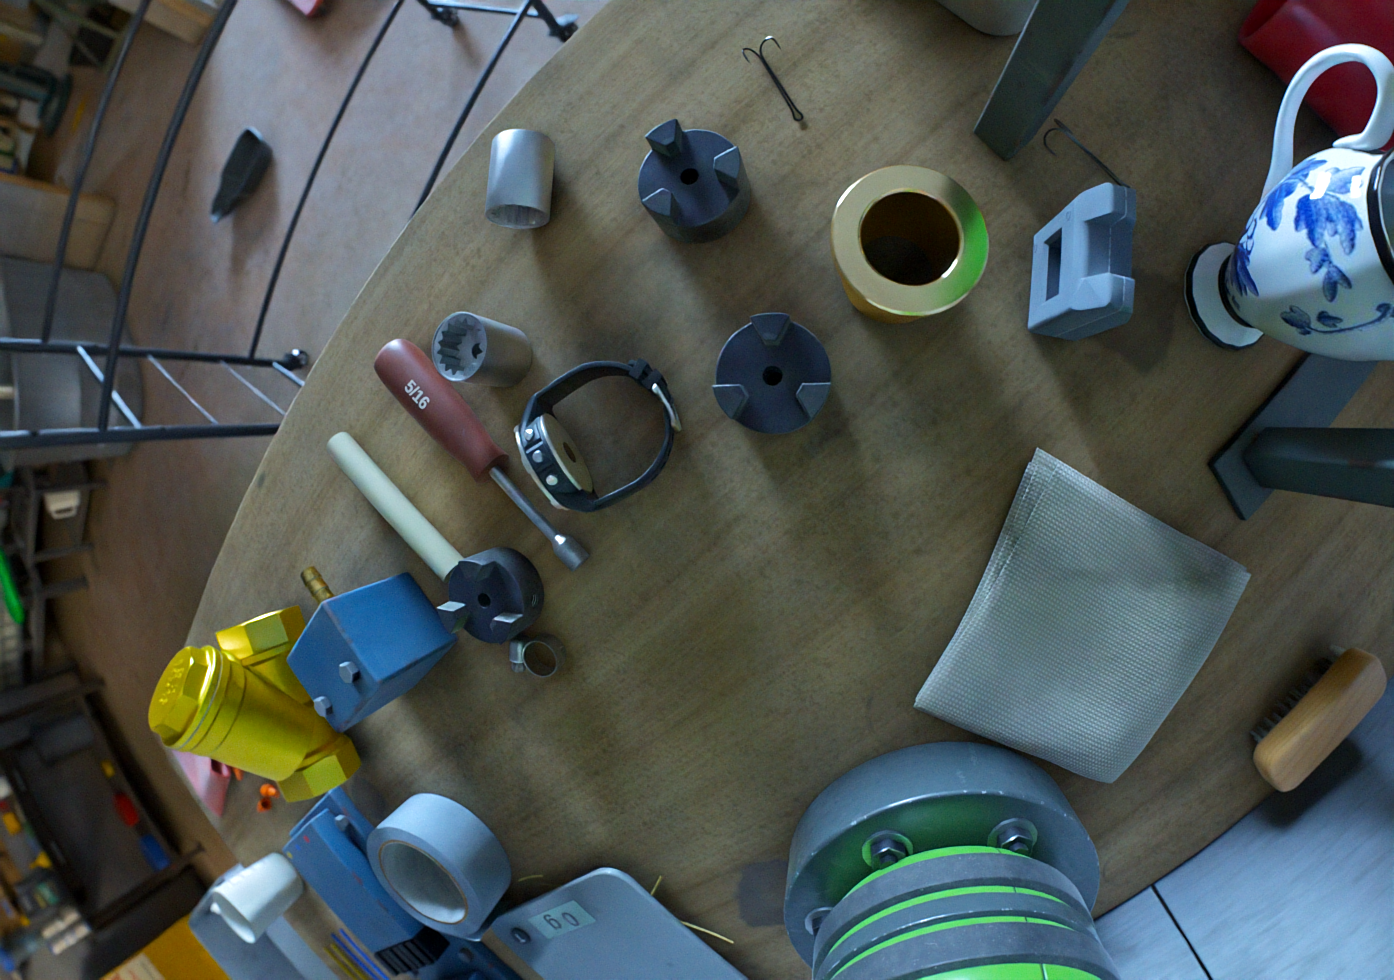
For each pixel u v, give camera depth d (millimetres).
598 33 249
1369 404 166
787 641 270
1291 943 133
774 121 235
